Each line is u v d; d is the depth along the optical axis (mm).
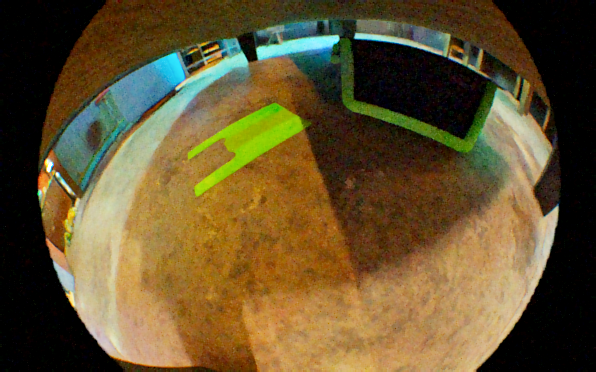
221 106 578
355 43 246
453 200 196
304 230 222
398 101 282
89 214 366
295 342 125
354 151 301
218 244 224
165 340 101
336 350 111
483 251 122
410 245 177
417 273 151
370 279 164
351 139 324
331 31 2467
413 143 292
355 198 240
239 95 615
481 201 173
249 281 184
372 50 236
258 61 1165
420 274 148
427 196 215
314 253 200
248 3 159
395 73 239
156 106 1154
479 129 171
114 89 637
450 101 197
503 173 180
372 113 337
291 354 113
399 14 290
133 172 442
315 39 2066
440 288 124
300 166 299
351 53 266
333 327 133
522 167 150
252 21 401
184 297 166
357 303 148
